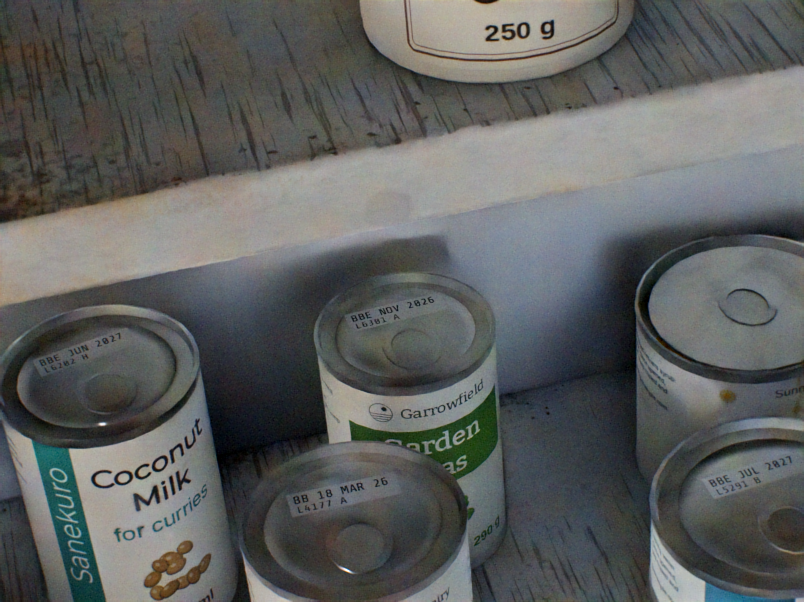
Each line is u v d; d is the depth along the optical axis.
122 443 0.708
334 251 0.808
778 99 0.507
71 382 0.729
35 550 0.818
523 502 0.819
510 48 0.499
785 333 0.770
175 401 0.714
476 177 0.500
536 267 0.836
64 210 0.480
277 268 0.806
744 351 0.764
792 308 0.781
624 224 0.833
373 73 0.515
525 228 0.823
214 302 0.809
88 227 0.483
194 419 0.730
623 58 0.512
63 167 0.493
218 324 0.816
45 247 0.483
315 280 0.814
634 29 0.522
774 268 0.801
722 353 0.764
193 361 0.734
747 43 0.513
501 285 0.837
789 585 0.672
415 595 0.644
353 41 0.527
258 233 0.495
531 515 0.813
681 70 0.506
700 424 0.774
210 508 0.756
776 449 0.722
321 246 0.805
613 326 0.865
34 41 0.540
